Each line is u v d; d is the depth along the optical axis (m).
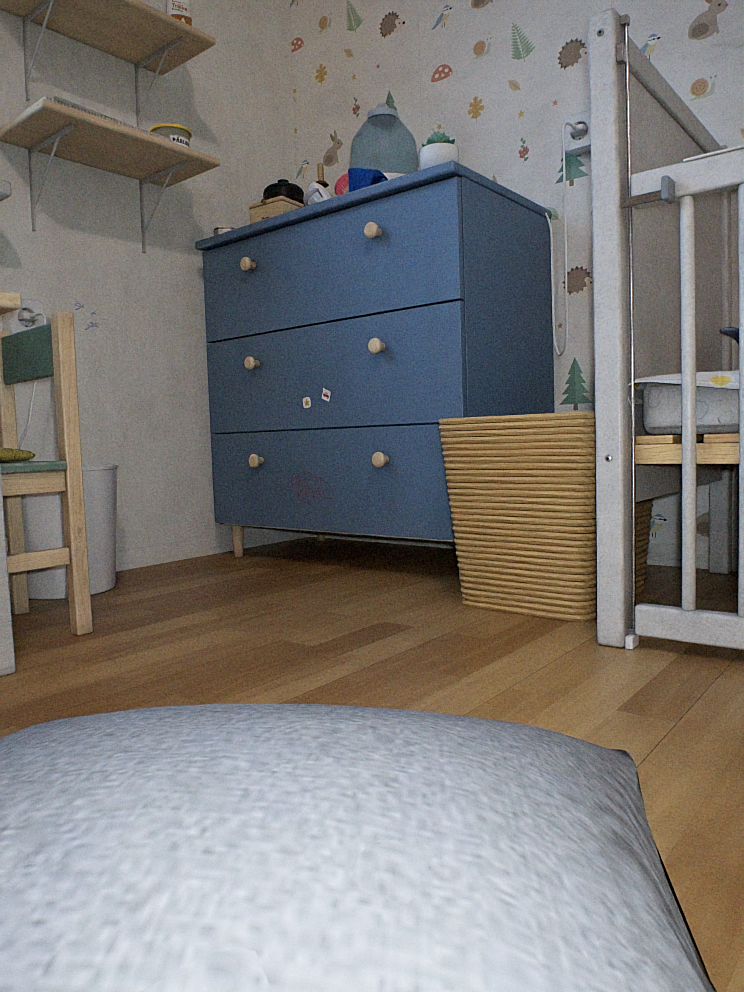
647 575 1.520
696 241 1.303
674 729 0.734
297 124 2.223
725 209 1.436
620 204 0.969
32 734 0.401
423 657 1.009
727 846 0.522
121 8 1.546
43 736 0.383
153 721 0.382
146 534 1.855
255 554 1.988
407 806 0.284
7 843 0.257
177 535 1.930
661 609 0.981
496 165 1.810
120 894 0.224
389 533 1.569
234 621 1.248
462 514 1.273
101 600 1.451
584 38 1.641
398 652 1.037
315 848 0.249
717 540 1.497
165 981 0.194
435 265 1.441
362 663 0.991
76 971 0.196
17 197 1.575
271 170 2.162
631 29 1.574
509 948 0.216
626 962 0.230
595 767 0.418
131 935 0.208
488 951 0.212
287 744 0.331
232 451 1.875
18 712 0.841
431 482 1.489
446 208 1.414
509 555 1.230
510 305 1.568
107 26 1.612
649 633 0.993
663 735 0.720
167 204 1.880
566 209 1.705
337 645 1.082
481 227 1.466
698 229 1.312
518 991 0.201
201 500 1.990
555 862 0.272
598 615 1.030
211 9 1.971
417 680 0.914
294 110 2.226
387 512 1.568
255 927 0.212
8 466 1.083
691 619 0.956
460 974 0.203
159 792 0.282
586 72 1.646
